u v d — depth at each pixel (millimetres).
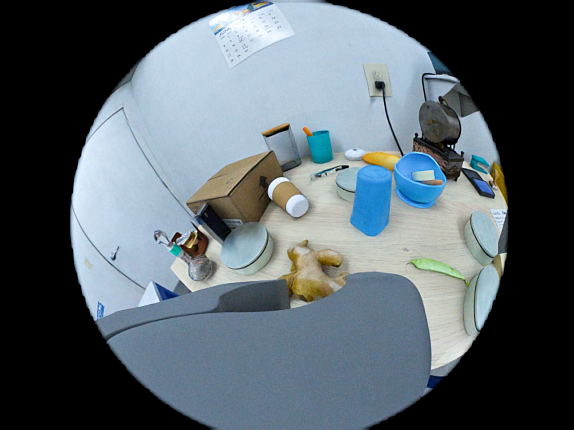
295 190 273
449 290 89
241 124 518
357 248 197
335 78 280
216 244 318
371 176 152
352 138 426
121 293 477
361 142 422
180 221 1136
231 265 211
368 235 203
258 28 147
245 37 183
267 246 231
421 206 192
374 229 191
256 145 589
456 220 138
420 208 194
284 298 90
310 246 230
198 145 683
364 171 164
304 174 420
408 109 250
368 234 202
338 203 280
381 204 162
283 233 272
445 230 143
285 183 290
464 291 69
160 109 484
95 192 292
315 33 154
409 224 185
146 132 643
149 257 822
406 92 209
